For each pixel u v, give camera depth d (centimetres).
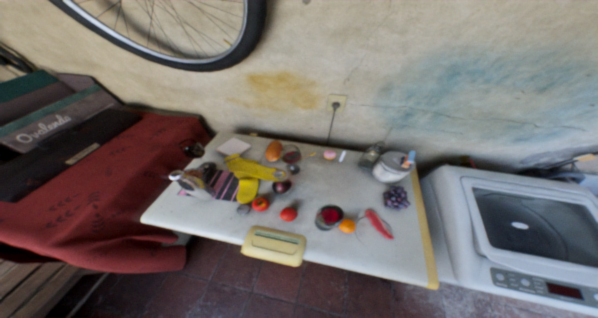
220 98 97.6
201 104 105.7
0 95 87.9
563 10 44.0
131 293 116.8
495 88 63.8
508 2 44.6
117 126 97.4
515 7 45.2
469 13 47.8
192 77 88.1
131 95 111.7
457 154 99.6
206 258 131.1
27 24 79.7
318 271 126.0
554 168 92.9
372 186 81.7
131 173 80.7
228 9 58.4
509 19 47.3
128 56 84.4
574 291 55.1
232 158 89.7
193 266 127.5
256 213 72.5
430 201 85.7
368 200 76.8
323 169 88.3
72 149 83.2
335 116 92.3
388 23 53.3
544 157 88.5
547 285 56.0
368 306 113.3
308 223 69.9
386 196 75.0
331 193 79.0
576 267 56.3
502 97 66.1
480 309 112.7
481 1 45.4
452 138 89.6
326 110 89.8
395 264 60.5
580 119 67.6
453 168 80.9
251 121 110.7
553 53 51.8
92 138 89.0
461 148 94.7
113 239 74.9
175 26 67.0
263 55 70.3
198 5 59.2
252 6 48.0
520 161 94.5
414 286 120.6
